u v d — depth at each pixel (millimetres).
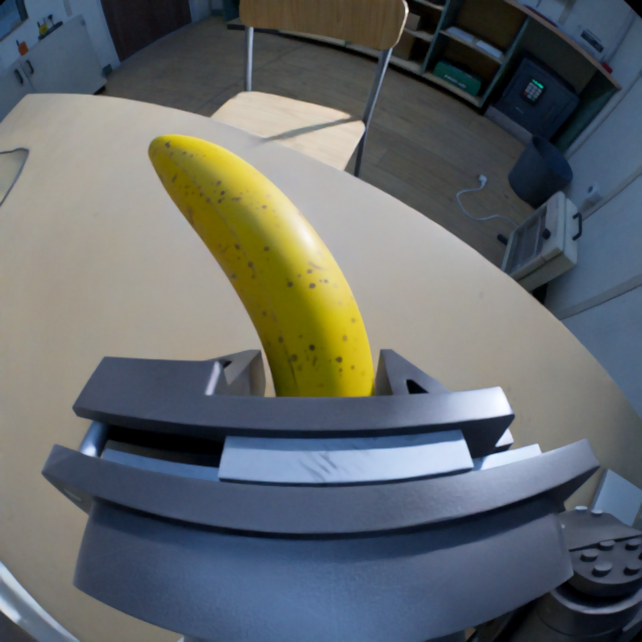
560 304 839
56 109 260
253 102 620
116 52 1242
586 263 742
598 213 715
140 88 1249
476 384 201
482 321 213
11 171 227
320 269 90
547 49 769
